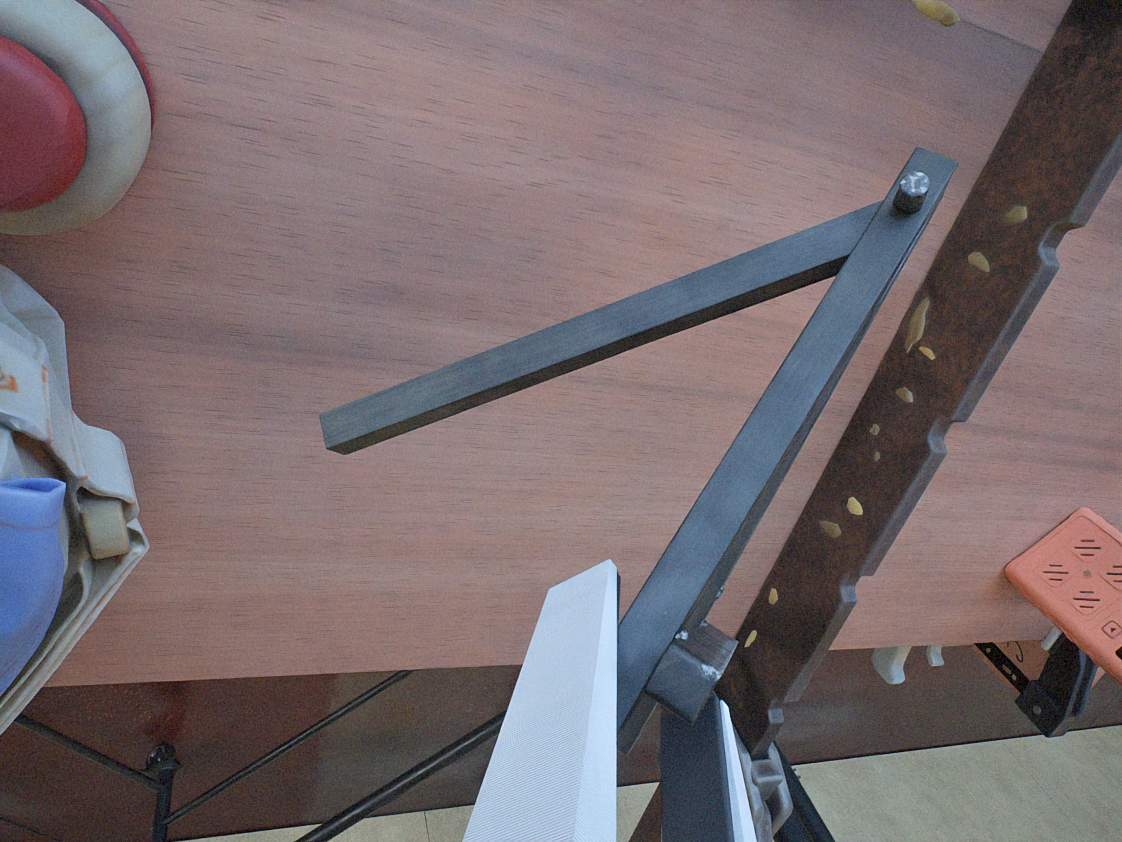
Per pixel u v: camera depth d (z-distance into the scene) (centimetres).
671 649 10.7
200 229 24.9
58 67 18.4
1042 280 30.8
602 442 34.8
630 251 30.2
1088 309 40.3
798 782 114.7
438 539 34.7
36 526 16.5
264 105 23.7
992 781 304.8
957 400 33.4
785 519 41.5
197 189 24.3
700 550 12.0
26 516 16.2
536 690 10.5
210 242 25.2
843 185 31.6
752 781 42.2
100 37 19.1
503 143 26.5
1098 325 41.2
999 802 296.2
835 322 13.4
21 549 16.6
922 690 284.0
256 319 27.0
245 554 32.0
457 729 212.5
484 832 8.6
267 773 197.9
